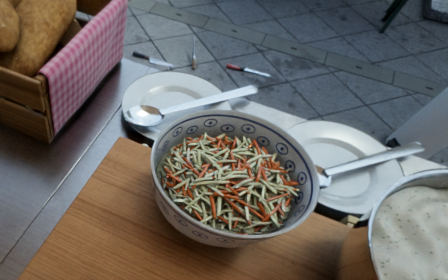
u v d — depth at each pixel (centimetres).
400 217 28.9
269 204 31.4
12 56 46.7
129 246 37.2
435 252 26.8
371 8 245.7
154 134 50.7
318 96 194.6
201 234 30.1
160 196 30.9
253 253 37.1
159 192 30.5
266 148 36.3
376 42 223.6
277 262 36.7
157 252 36.9
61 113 49.5
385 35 228.0
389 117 186.9
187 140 37.8
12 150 50.6
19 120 49.6
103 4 54.6
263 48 217.3
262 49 216.7
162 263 36.3
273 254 37.1
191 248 37.3
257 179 32.2
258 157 33.3
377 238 28.1
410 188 30.1
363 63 211.5
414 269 25.7
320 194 45.9
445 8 234.8
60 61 42.9
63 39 54.6
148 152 44.3
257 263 36.5
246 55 213.0
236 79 200.7
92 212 39.4
